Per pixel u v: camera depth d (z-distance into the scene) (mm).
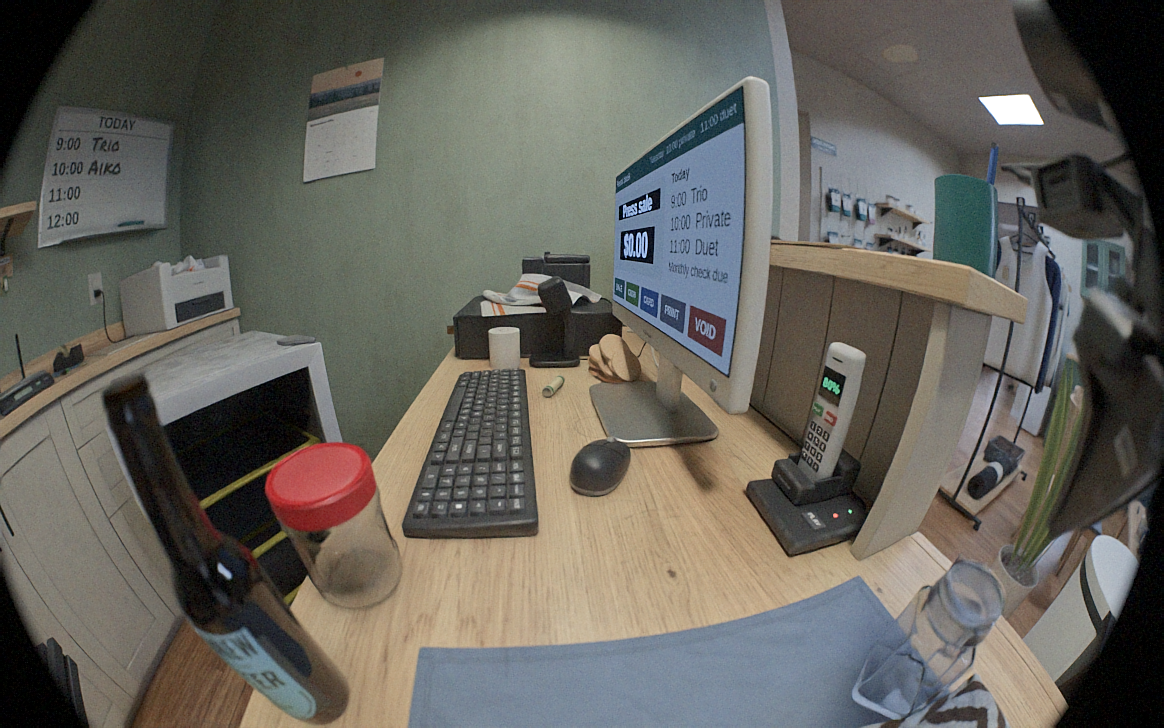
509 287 1178
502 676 181
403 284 1131
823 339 426
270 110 822
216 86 697
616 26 893
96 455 343
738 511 341
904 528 243
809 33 1446
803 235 2337
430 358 1226
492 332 758
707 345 341
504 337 749
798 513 300
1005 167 70
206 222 911
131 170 495
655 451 465
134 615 303
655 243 476
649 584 261
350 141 932
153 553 484
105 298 516
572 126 1019
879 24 977
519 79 943
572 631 220
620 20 884
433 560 279
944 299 166
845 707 119
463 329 810
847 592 214
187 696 295
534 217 1111
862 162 2080
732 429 518
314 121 878
